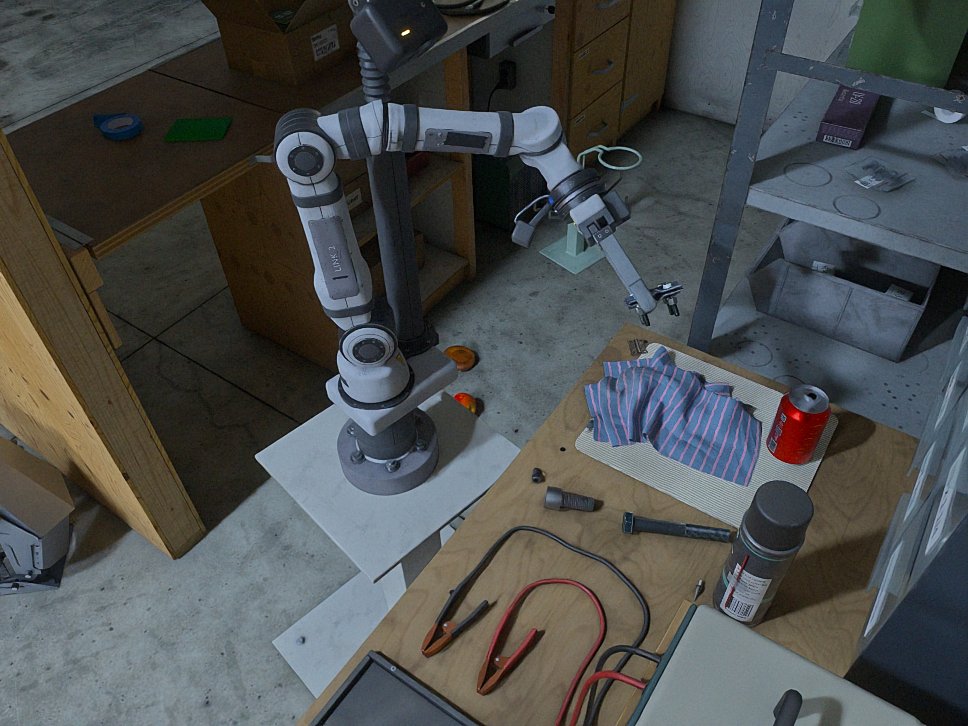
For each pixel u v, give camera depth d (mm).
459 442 1307
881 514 998
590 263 2872
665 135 3581
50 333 1436
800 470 1051
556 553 974
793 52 3261
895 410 1219
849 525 988
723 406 1100
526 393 2406
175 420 2372
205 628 1867
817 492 1027
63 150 1727
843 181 1057
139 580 1968
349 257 966
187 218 3204
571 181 876
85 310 1483
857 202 1018
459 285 2811
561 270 2856
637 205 3157
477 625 907
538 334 2603
